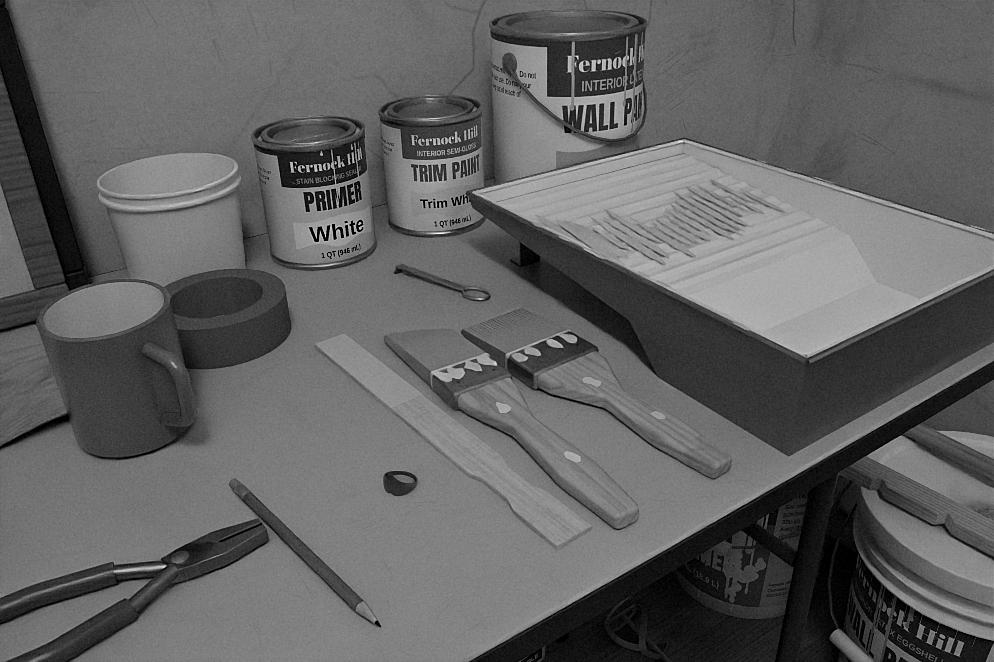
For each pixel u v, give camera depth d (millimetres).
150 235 728
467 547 486
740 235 765
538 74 859
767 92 1324
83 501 528
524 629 434
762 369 545
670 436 554
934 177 1195
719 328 566
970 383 638
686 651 1321
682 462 547
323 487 536
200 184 822
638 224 773
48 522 512
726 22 1215
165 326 548
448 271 817
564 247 688
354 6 895
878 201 745
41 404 602
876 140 1253
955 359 644
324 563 467
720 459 532
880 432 580
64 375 532
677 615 1385
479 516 509
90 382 530
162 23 796
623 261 716
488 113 1044
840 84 1275
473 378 615
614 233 753
